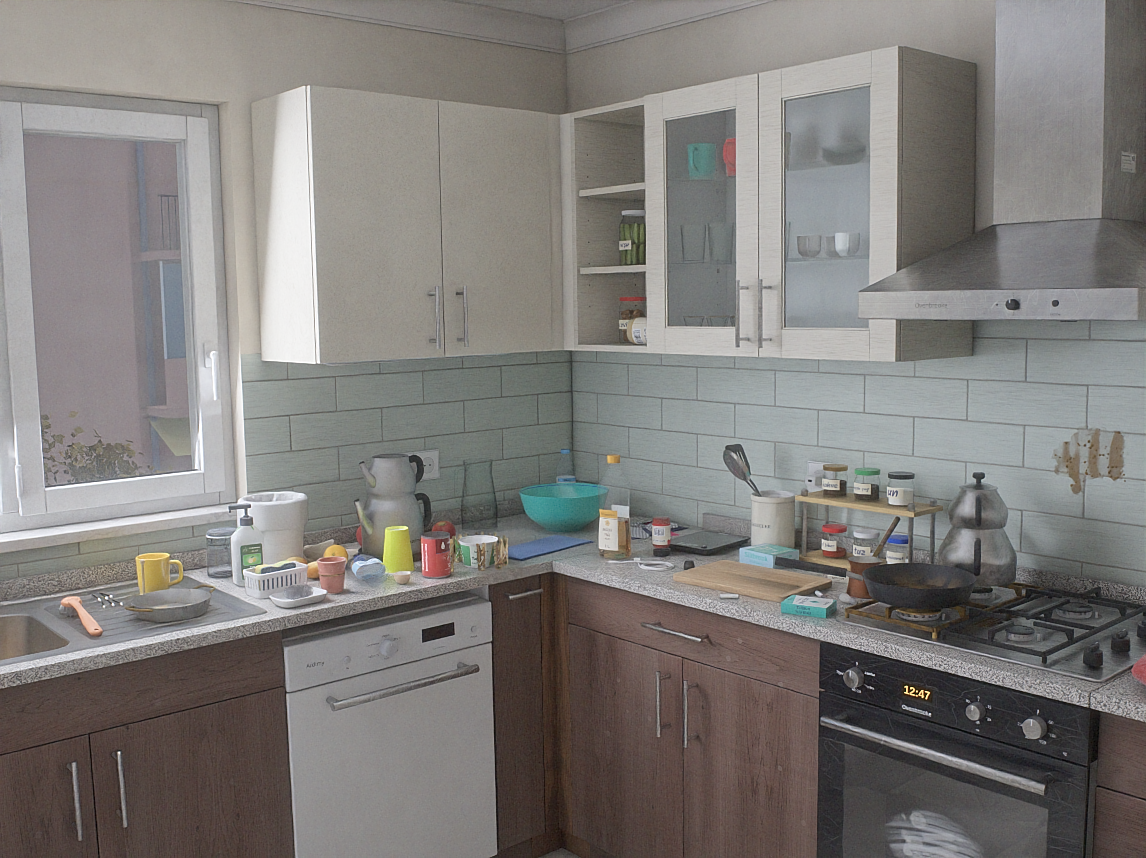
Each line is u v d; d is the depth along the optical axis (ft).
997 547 8.384
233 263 10.269
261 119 10.060
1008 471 9.040
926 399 9.544
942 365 9.403
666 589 9.174
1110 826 6.681
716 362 11.273
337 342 9.734
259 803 8.658
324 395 10.907
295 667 8.746
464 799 9.927
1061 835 6.824
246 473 10.444
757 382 10.903
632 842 9.931
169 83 9.706
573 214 11.183
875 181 8.475
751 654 8.711
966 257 7.851
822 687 8.108
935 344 8.814
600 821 10.234
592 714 10.189
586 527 11.712
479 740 9.988
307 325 9.735
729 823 9.033
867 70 8.440
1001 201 8.049
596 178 11.299
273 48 10.299
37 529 9.465
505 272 10.846
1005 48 7.920
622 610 9.771
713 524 11.391
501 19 11.775
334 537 11.009
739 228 9.499
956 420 9.355
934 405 9.492
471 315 10.625
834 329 8.887
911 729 7.574
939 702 7.396
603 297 11.476
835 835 8.128
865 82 8.462
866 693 7.826
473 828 10.016
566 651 10.399
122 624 8.419
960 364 9.278
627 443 12.333
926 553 9.586
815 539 10.453
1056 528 8.776
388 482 10.201
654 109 10.108
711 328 9.848
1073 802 6.750
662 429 11.918
